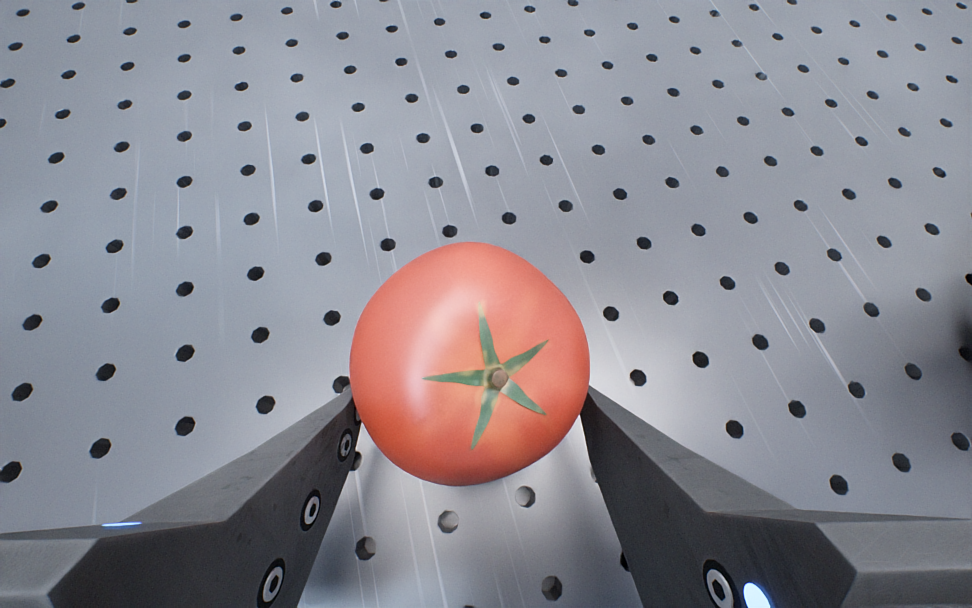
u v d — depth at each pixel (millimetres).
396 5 222
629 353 151
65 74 194
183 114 186
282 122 187
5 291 150
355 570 121
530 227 171
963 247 176
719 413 144
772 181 186
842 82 213
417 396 90
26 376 139
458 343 92
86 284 152
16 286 151
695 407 144
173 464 130
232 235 163
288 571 84
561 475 134
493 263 99
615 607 121
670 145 191
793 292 164
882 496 136
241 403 138
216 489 73
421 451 91
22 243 158
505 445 94
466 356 92
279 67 200
